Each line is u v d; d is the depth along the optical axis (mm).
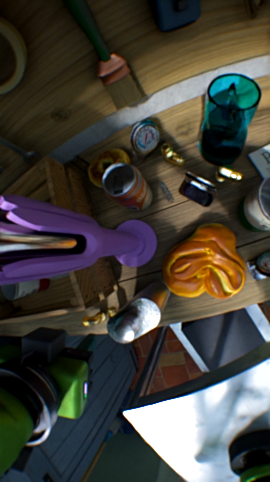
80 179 366
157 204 332
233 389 274
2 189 434
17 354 123
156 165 334
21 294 330
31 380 89
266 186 220
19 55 130
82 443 480
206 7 131
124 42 177
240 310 794
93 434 545
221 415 276
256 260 259
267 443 201
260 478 148
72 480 339
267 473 147
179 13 122
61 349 145
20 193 335
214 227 264
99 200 378
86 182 391
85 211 339
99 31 143
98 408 651
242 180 277
